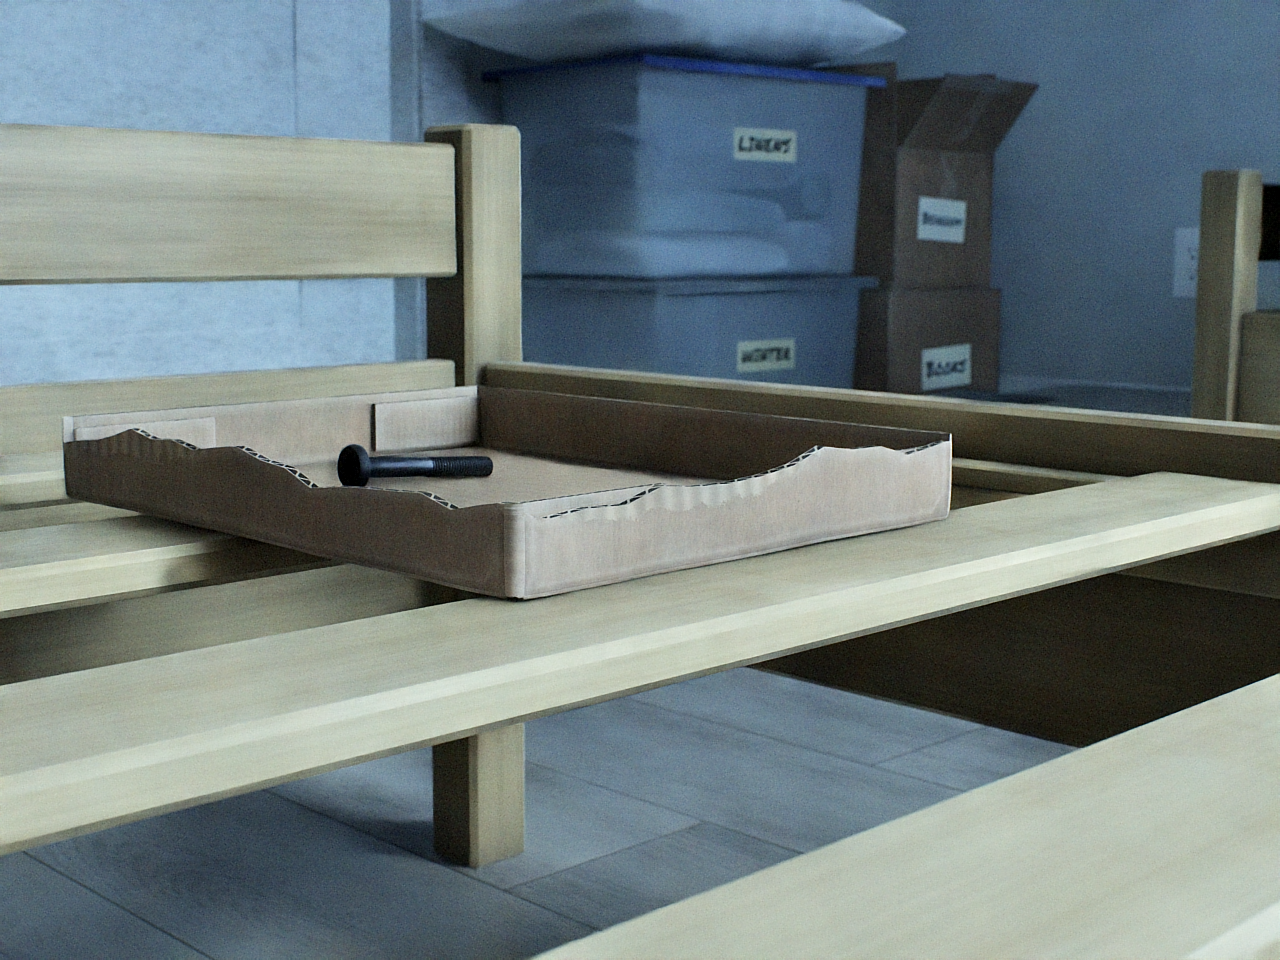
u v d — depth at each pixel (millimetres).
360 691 375
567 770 1291
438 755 1098
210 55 2487
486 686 391
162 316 2477
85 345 2391
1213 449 713
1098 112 2999
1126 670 752
